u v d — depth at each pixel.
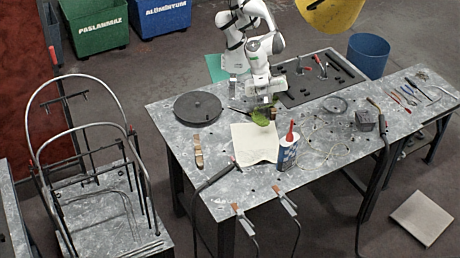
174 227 2.810
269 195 1.926
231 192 1.938
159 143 3.345
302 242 2.726
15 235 1.808
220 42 4.322
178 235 2.767
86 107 3.637
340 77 2.499
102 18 3.909
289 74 2.531
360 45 3.628
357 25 4.601
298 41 4.348
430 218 2.782
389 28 4.580
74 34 3.873
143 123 3.501
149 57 4.143
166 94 3.755
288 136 1.913
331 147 2.131
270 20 2.096
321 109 2.330
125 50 4.231
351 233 2.765
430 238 2.668
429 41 4.422
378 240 2.719
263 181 1.983
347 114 2.302
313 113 2.307
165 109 2.326
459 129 3.455
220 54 2.928
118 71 3.990
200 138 2.175
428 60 4.166
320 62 2.620
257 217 2.868
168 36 4.403
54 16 3.840
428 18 4.782
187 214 2.615
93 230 2.359
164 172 3.141
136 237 2.328
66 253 2.247
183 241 2.735
